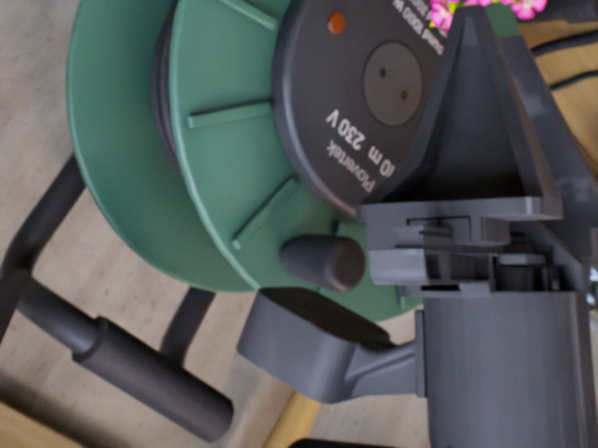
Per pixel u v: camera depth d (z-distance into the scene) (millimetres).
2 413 568
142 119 522
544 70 686
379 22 472
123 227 515
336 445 348
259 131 438
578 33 628
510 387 295
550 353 298
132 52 518
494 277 319
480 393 298
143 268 655
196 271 545
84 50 500
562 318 302
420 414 861
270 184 442
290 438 680
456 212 277
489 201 272
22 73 591
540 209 269
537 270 320
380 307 489
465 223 275
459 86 316
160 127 521
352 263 414
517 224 324
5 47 583
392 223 287
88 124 501
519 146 286
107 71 508
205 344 694
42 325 436
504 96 299
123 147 515
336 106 453
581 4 572
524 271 320
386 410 830
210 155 420
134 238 519
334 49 453
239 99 431
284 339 342
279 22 446
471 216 274
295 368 338
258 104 433
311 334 337
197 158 416
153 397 446
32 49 595
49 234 511
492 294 301
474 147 307
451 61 316
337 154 454
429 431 319
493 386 297
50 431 590
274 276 444
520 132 288
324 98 448
